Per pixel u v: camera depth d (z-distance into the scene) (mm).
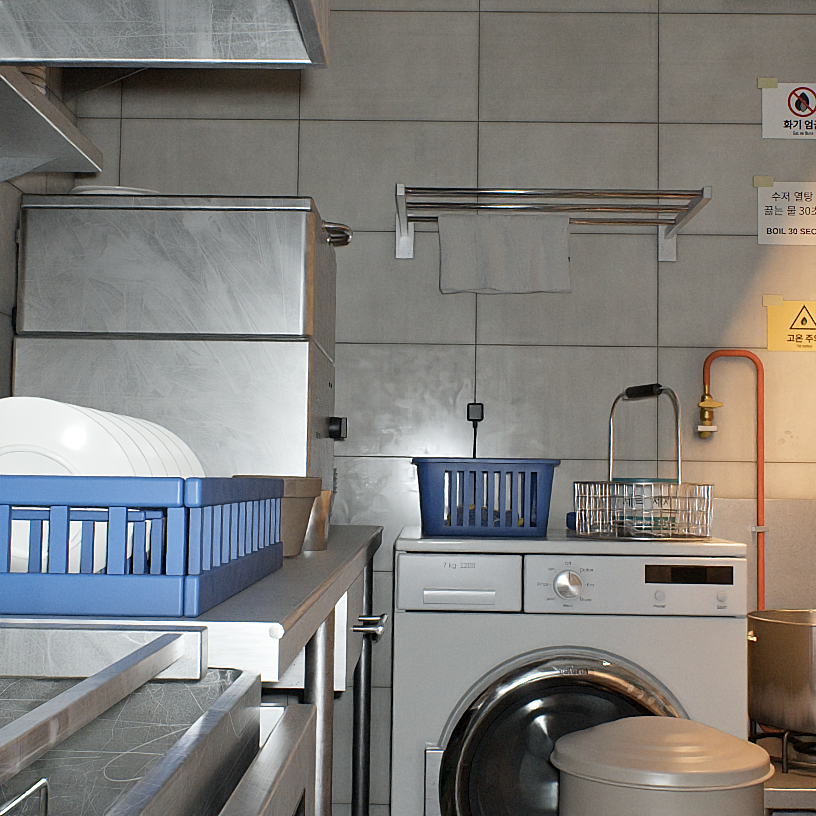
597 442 2674
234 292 1825
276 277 1825
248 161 2725
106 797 775
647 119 2715
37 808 775
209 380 1818
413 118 2724
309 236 1833
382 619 1785
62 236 1835
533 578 2076
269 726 805
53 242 1834
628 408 2678
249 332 1821
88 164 1738
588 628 2073
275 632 846
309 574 1277
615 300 2692
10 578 871
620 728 1786
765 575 2640
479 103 2724
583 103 2720
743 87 2716
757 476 2628
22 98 1438
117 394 1819
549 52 2728
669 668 2067
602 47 2727
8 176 1701
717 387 2677
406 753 2066
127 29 835
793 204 2697
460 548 2083
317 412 1918
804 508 2647
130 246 1832
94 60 835
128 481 874
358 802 2566
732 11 2727
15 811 775
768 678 2306
